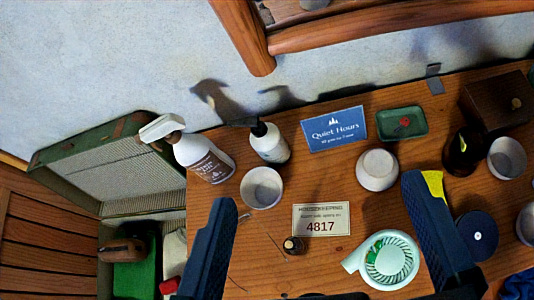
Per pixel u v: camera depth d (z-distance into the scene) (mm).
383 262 423
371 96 688
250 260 603
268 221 631
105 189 1005
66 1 367
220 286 127
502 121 483
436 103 627
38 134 716
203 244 135
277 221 625
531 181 475
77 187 997
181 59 555
